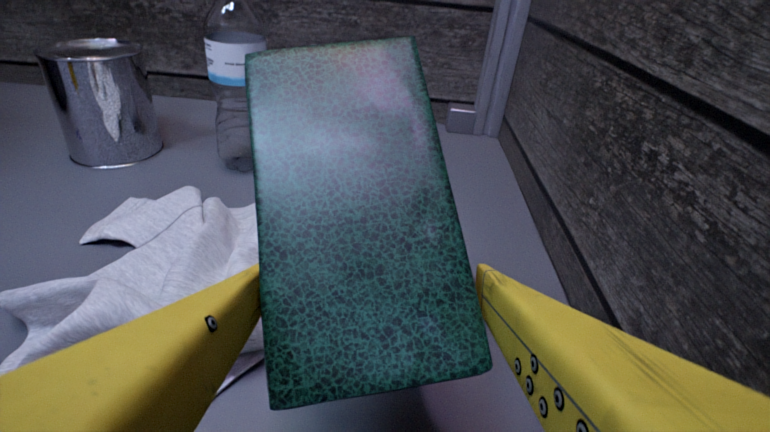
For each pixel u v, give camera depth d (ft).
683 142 0.704
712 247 0.615
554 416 0.304
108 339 0.297
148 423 0.248
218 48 1.266
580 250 1.048
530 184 1.491
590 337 0.315
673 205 0.714
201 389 0.327
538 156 1.437
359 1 1.881
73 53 1.373
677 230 0.697
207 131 1.842
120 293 0.715
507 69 1.869
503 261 1.203
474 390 0.832
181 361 0.294
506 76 1.886
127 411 0.229
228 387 0.795
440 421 0.770
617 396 0.239
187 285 0.908
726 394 0.235
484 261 1.196
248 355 0.838
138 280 1.002
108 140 1.434
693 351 0.629
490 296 0.480
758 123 0.554
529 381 0.350
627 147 0.880
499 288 0.451
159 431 0.261
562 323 0.342
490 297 0.480
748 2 0.587
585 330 0.328
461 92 2.070
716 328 0.590
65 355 0.270
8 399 0.218
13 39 2.098
